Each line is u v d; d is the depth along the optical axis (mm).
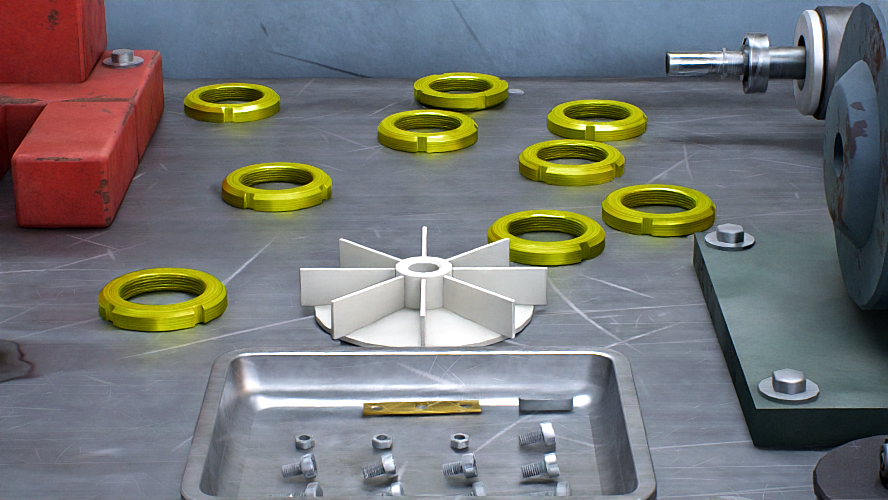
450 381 805
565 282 935
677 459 760
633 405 755
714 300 883
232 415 779
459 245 983
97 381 831
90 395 818
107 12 1272
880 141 795
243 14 1273
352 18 1274
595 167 1070
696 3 1271
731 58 1123
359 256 924
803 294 877
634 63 1285
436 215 1025
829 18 1107
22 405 809
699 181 1075
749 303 867
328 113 1199
